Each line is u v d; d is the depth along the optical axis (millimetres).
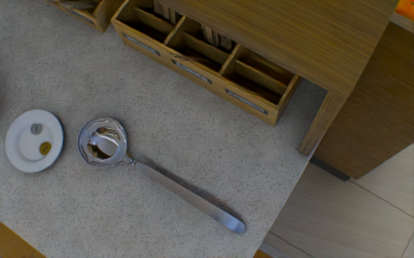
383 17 411
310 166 1572
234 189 667
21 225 673
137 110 711
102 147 692
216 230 652
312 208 1532
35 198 683
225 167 677
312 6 419
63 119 716
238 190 666
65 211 675
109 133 692
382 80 781
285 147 679
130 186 679
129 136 700
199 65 632
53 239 664
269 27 415
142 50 715
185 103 709
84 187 683
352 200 1529
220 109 702
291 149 677
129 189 677
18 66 749
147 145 694
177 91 715
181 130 697
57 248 660
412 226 1488
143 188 676
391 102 834
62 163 696
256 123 692
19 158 690
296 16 417
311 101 696
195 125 698
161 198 671
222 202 663
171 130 698
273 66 709
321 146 1337
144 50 709
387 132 968
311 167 1571
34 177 693
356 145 1156
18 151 698
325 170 1557
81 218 670
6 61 754
